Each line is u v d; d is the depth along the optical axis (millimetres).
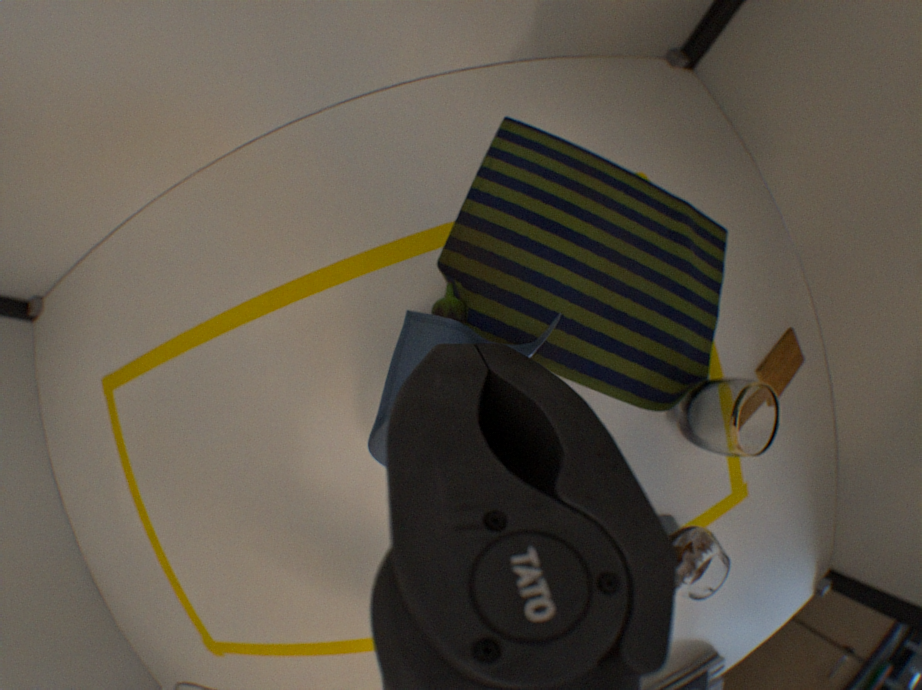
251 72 272
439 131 381
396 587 63
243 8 188
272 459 342
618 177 379
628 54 403
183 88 239
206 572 323
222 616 316
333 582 329
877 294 238
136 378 346
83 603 251
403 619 57
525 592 55
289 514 336
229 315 356
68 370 343
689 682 270
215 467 339
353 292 361
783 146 321
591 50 390
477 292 361
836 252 298
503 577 58
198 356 351
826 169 262
